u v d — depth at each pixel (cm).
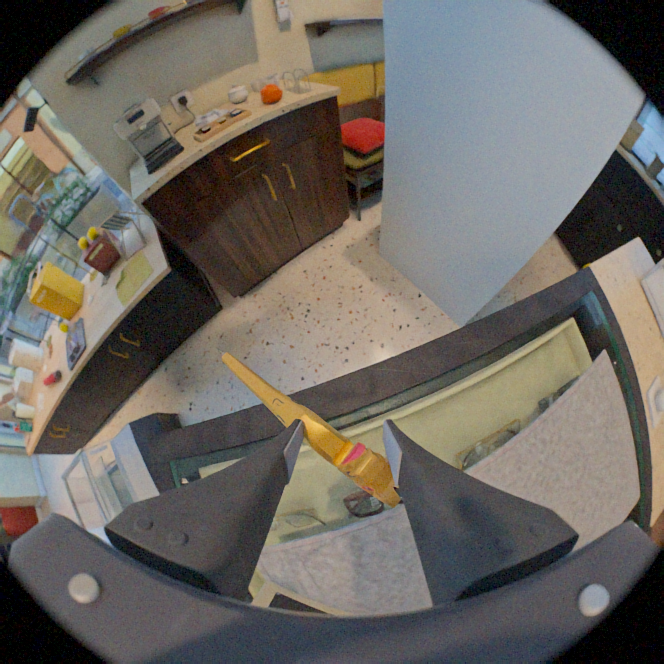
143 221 99.5
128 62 29.2
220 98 67.8
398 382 27.9
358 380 28.6
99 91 31.0
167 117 60.7
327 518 33.4
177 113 62.1
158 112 41.5
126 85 37.0
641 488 13.2
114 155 57.3
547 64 12.9
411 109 48.8
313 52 66.0
